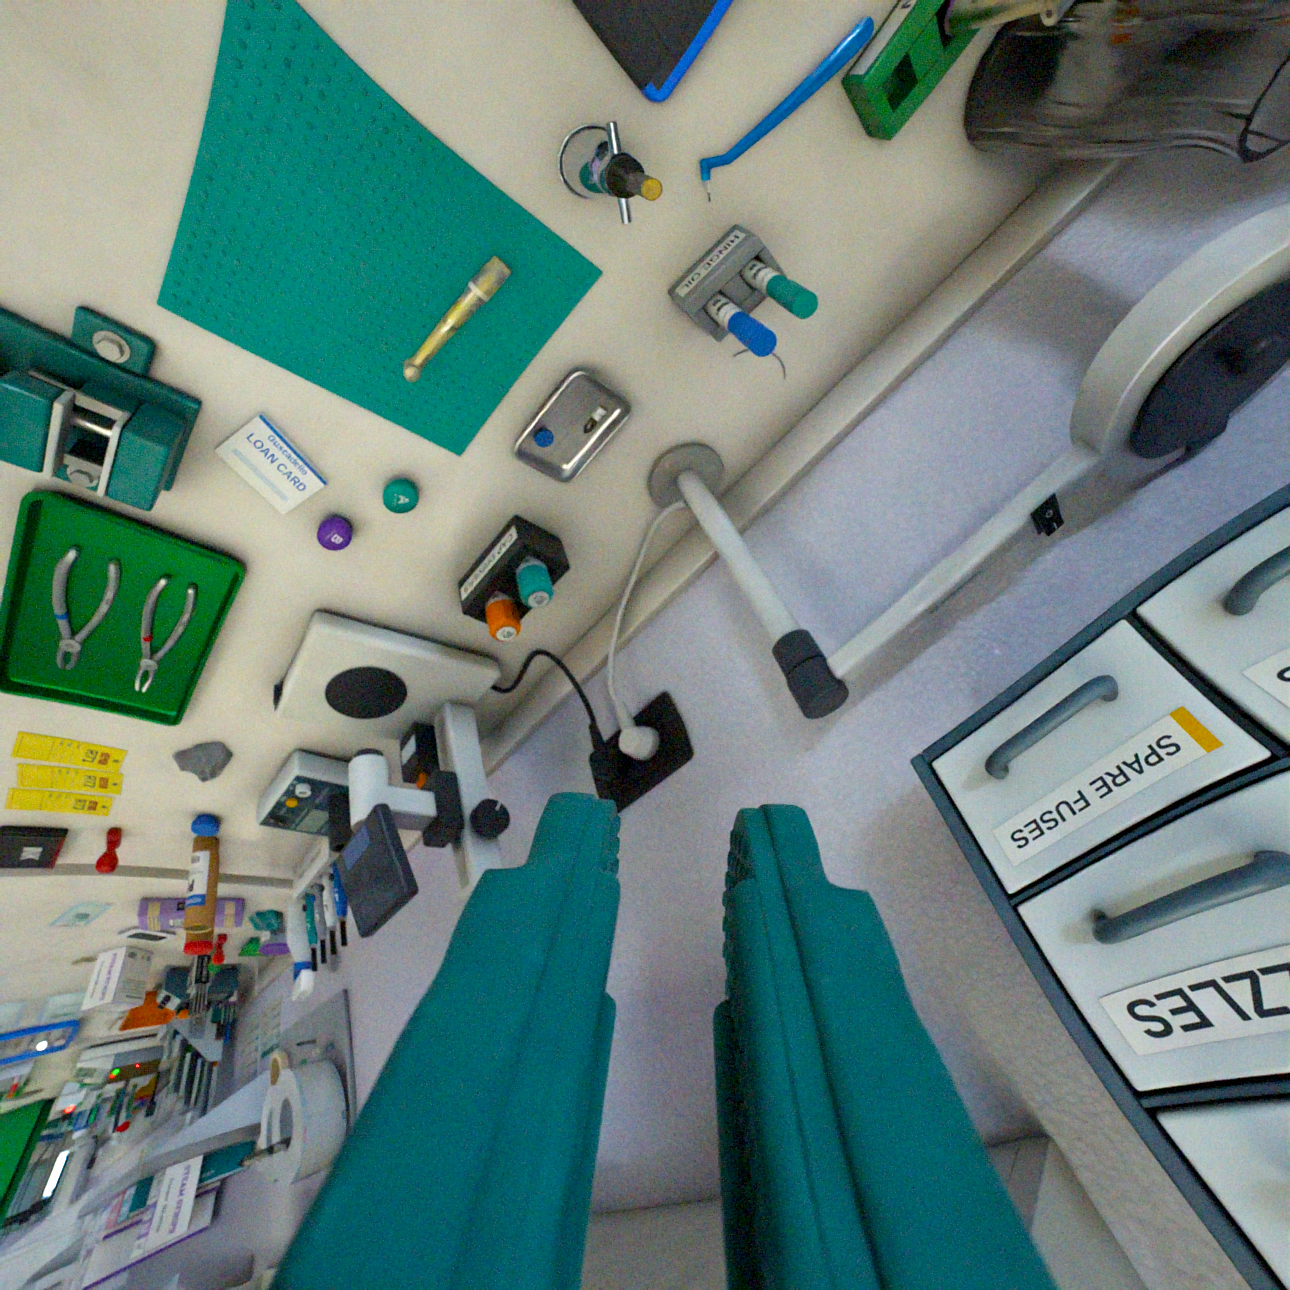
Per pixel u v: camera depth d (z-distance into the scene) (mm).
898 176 407
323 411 429
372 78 285
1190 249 362
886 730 450
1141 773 207
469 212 352
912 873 400
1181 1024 179
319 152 299
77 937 955
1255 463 308
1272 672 187
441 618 641
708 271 411
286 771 722
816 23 322
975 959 348
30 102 261
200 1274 1177
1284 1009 166
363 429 453
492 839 605
